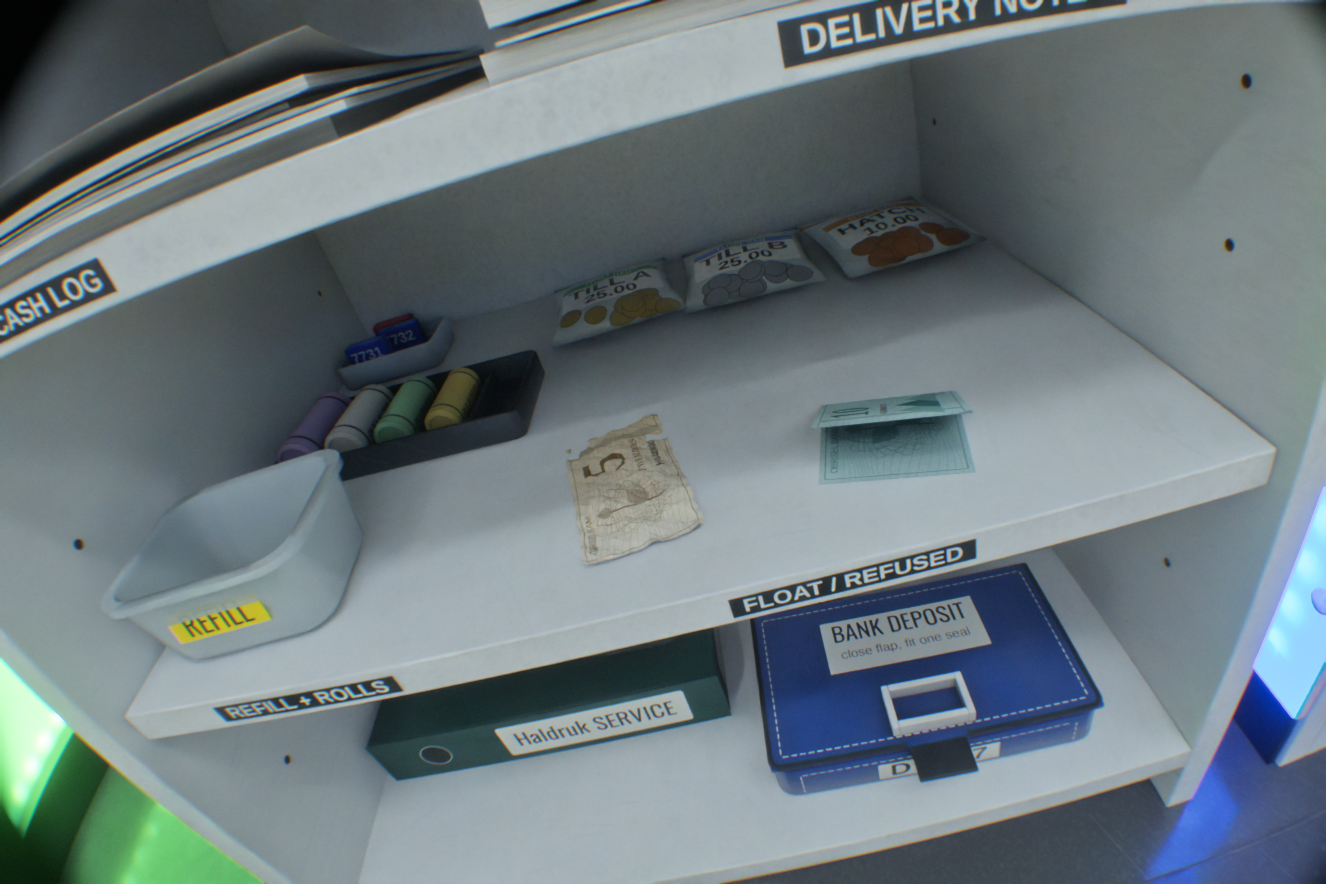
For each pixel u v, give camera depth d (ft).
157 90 1.270
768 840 1.236
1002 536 0.842
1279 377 0.777
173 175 0.518
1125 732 1.217
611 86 0.527
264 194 0.545
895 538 0.857
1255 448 0.816
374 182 0.551
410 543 1.111
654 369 1.415
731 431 1.151
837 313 1.420
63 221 0.521
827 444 1.052
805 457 1.040
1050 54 1.084
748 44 0.518
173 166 0.550
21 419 0.862
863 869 1.361
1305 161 0.644
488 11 0.497
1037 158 1.236
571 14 0.511
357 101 0.534
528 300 1.994
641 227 1.903
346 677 0.892
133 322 1.126
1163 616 1.181
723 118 1.759
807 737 1.257
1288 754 1.237
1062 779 1.183
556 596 0.922
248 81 0.567
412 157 0.543
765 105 1.748
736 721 1.463
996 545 0.850
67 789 1.868
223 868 1.674
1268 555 0.866
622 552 0.956
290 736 1.279
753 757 1.384
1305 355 0.725
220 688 0.925
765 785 1.328
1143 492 0.822
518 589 0.953
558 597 0.920
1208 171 0.807
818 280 1.495
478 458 1.288
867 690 1.306
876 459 0.993
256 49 0.497
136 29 1.211
